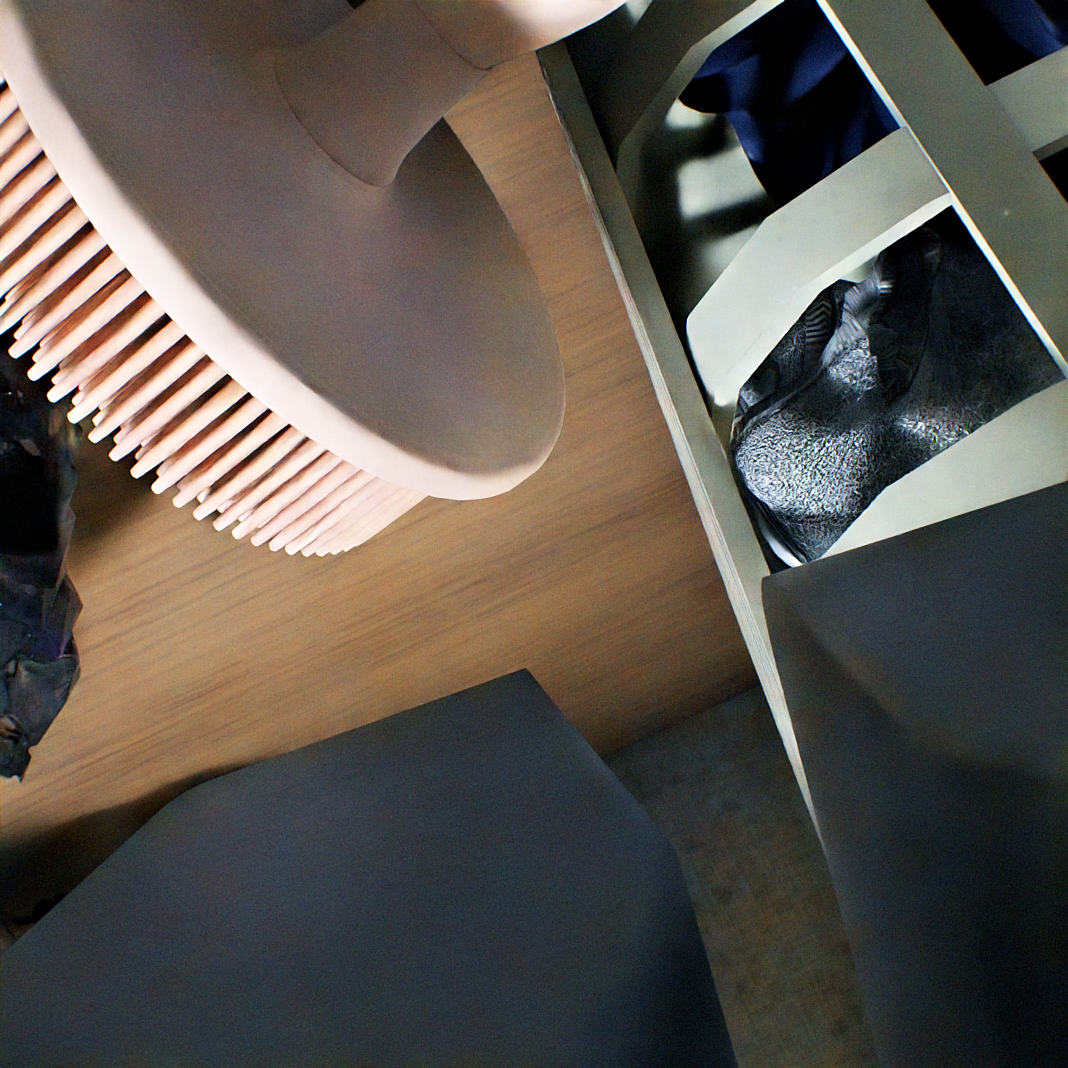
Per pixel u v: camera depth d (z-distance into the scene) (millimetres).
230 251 247
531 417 282
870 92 343
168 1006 58
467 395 271
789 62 337
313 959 58
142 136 247
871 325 338
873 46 268
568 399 429
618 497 463
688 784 558
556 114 364
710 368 272
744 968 538
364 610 460
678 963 55
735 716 563
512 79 354
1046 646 63
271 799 74
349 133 268
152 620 434
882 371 332
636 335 407
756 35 335
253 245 251
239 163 258
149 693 454
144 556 416
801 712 83
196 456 256
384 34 265
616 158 293
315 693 479
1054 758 55
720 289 272
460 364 274
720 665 541
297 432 256
